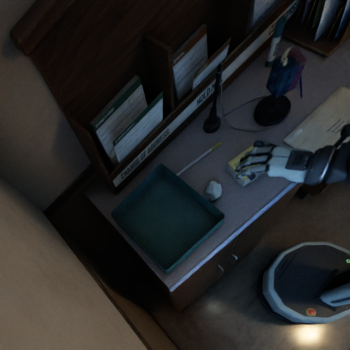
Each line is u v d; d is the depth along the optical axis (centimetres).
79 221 87.7
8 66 42.9
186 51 59.5
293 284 116.2
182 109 62.8
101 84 54.4
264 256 144.9
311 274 114.5
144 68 57.7
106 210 73.2
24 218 45.7
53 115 53.9
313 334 130.6
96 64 50.6
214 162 64.6
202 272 86.1
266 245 145.5
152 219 67.4
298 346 131.9
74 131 58.6
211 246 61.2
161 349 78.0
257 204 59.3
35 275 28.5
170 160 69.0
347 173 35.0
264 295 127.9
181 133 69.2
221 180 63.2
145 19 49.8
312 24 61.3
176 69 61.3
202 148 66.4
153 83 60.3
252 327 140.8
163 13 51.1
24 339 17.2
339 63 58.4
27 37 38.6
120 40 49.9
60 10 38.6
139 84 57.9
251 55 63.4
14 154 55.2
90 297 44.8
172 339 154.4
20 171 59.2
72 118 54.1
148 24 50.9
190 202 64.6
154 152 68.8
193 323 151.9
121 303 75.9
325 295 106.2
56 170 65.3
